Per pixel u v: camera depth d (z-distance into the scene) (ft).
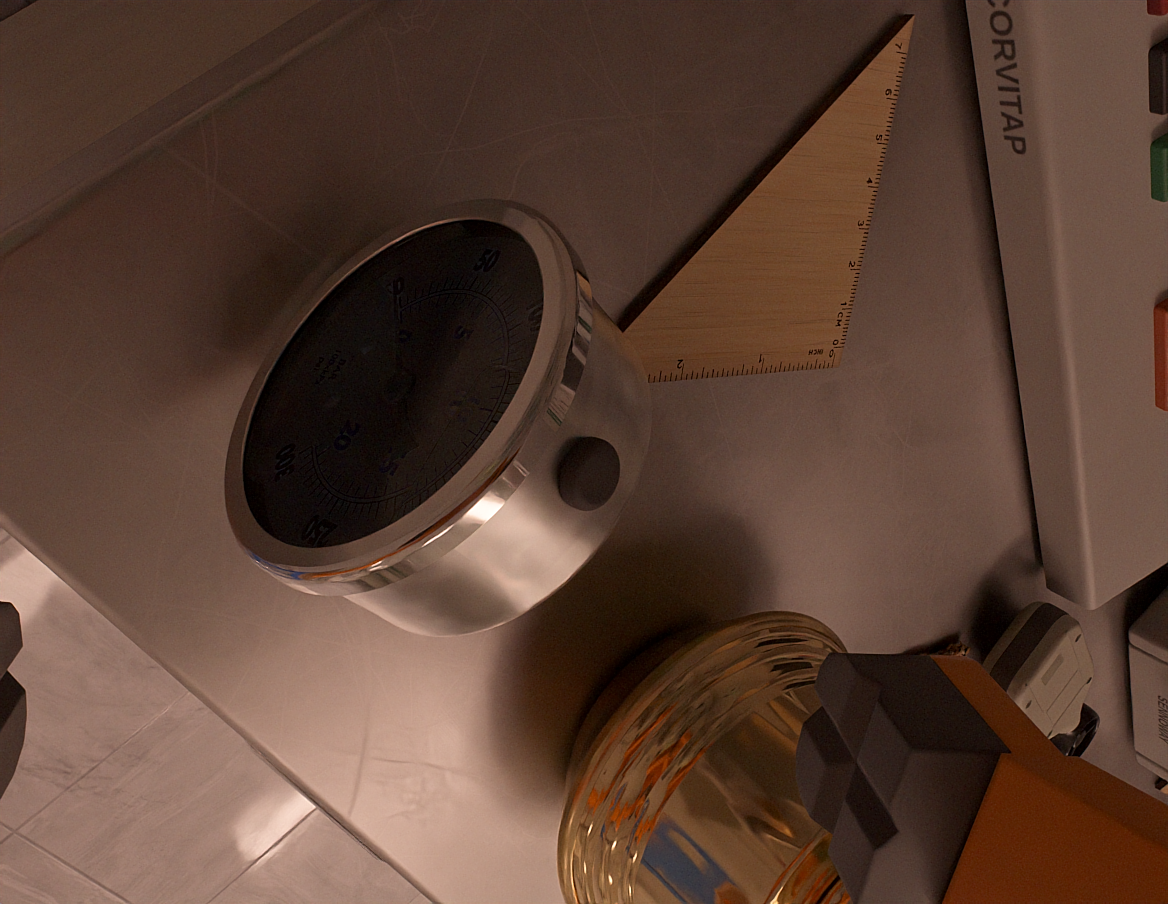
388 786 0.716
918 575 1.023
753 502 0.829
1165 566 1.393
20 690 0.271
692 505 0.787
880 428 0.891
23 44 1.540
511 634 0.728
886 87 0.721
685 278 0.681
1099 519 1.041
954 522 1.024
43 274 0.469
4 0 2.797
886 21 0.711
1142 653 1.368
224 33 0.728
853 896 0.279
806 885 0.630
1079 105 0.748
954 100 0.783
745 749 0.678
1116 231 0.831
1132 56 0.743
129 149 0.478
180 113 0.493
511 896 0.843
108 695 3.760
